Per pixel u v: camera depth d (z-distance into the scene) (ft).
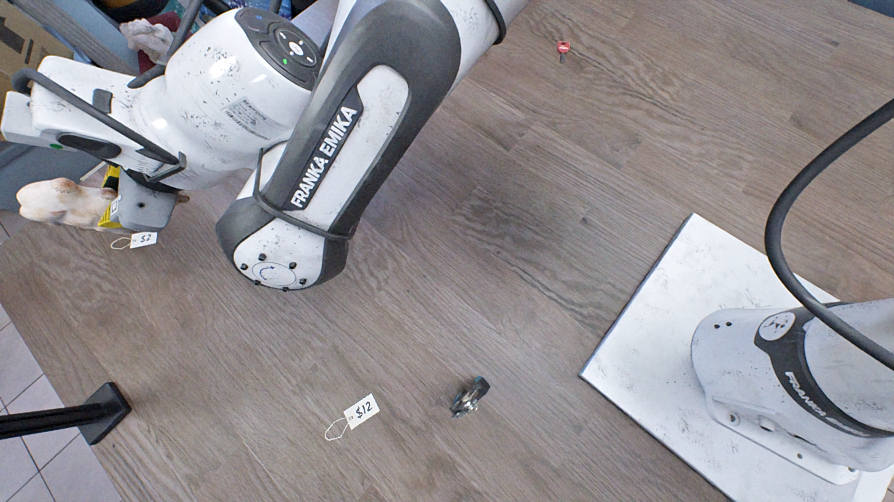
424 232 1.724
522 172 1.808
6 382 4.013
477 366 1.490
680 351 1.415
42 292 1.741
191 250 1.771
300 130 0.597
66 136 0.749
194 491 1.392
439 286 1.623
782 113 1.833
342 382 1.502
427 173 1.842
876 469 1.074
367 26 0.495
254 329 1.607
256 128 0.807
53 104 0.732
